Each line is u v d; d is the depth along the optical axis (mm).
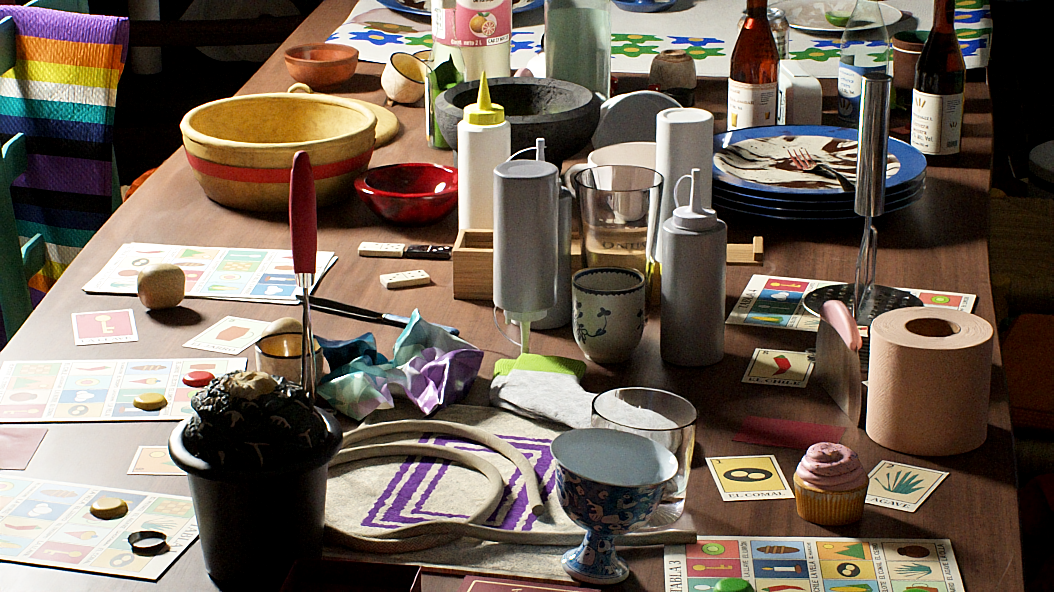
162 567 1995
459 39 3210
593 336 2395
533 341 2470
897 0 3810
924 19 3678
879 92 2328
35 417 2284
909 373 2185
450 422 2239
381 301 2578
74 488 2137
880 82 2325
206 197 2906
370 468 2171
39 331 2496
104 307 2561
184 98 4476
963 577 1983
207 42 4339
